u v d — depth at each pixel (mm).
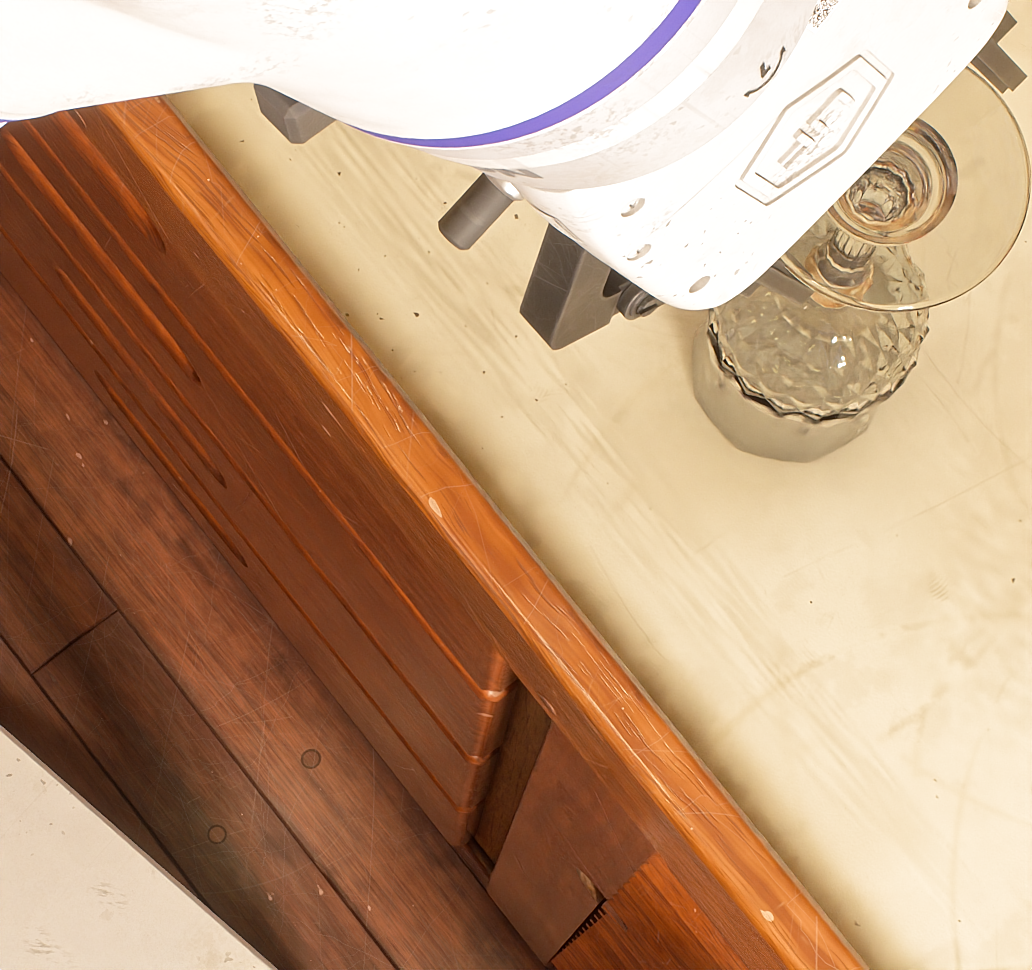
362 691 1375
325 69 384
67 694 1642
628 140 451
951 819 761
